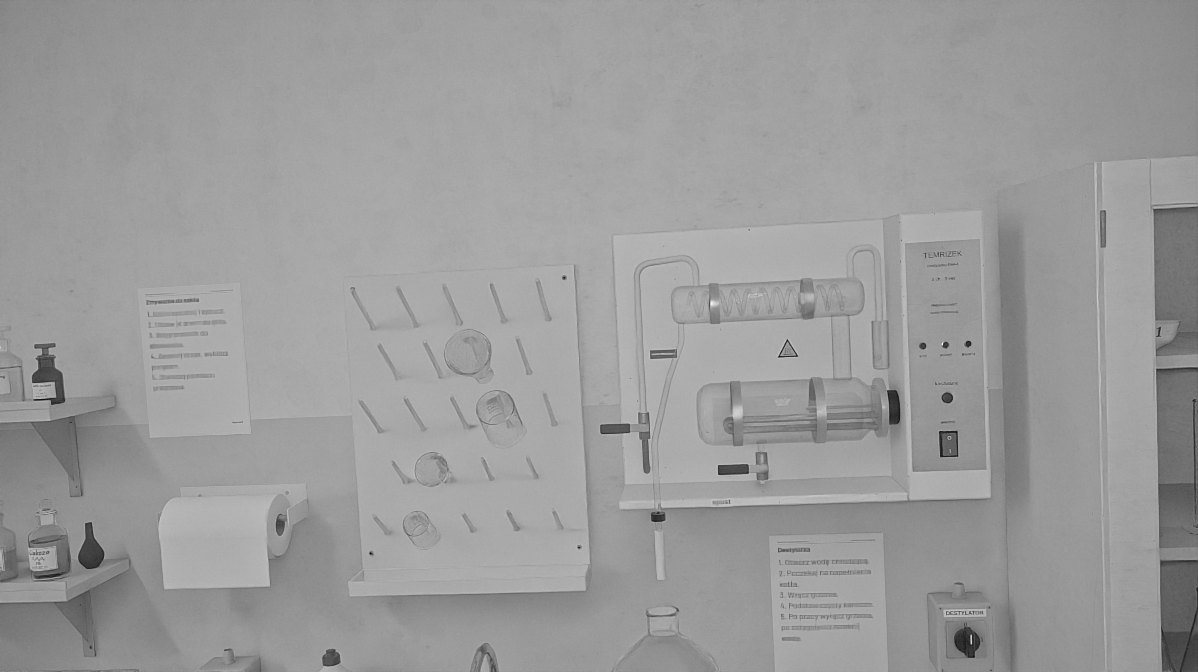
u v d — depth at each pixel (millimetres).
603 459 1864
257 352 1916
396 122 1858
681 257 1711
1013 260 1684
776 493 1674
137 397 1946
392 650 1931
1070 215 1425
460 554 1892
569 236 1842
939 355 1610
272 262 1901
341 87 1864
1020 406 1684
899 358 1650
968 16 1746
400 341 1875
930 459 1623
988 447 1614
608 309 1844
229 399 1927
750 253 1767
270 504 1818
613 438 1860
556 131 1830
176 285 1923
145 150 1910
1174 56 1718
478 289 1853
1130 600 1351
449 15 1835
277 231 1895
